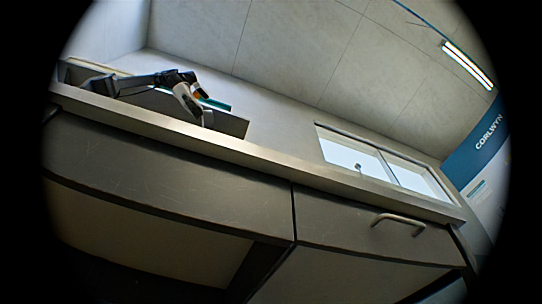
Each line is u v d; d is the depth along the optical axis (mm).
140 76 788
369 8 2101
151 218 489
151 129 341
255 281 424
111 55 1753
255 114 2015
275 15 2174
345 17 2169
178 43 2334
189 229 512
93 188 244
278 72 2548
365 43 2325
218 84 2228
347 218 384
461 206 2280
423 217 484
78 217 505
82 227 534
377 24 2195
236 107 1978
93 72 1060
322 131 2538
